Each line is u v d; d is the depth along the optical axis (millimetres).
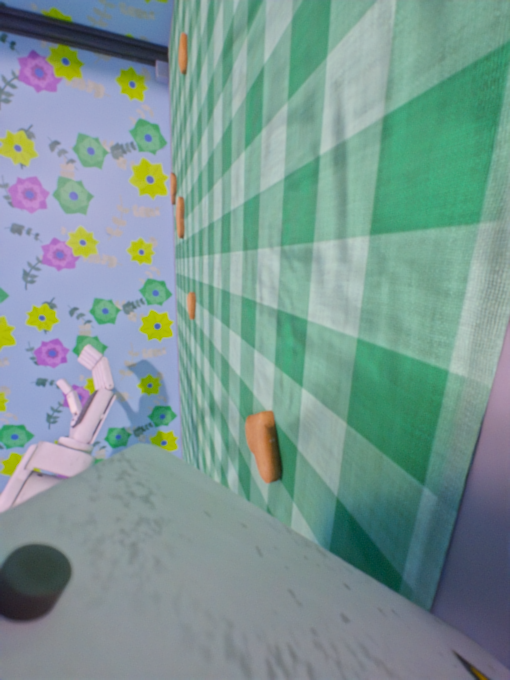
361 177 87
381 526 87
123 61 613
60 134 607
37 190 617
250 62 166
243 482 232
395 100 73
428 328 69
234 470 258
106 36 572
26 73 564
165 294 765
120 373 774
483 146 55
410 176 71
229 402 261
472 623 62
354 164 89
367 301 88
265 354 170
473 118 56
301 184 120
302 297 125
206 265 327
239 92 188
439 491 68
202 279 357
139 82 633
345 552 105
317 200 110
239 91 188
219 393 299
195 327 437
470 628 63
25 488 364
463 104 58
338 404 105
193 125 359
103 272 701
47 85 580
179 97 472
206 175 301
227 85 212
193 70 340
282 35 128
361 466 94
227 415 271
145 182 685
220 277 266
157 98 652
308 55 109
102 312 722
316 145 108
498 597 57
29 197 615
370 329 87
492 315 55
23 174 602
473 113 56
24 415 716
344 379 101
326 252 106
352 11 85
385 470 84
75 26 551
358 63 85
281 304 146
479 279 57
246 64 173
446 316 64
